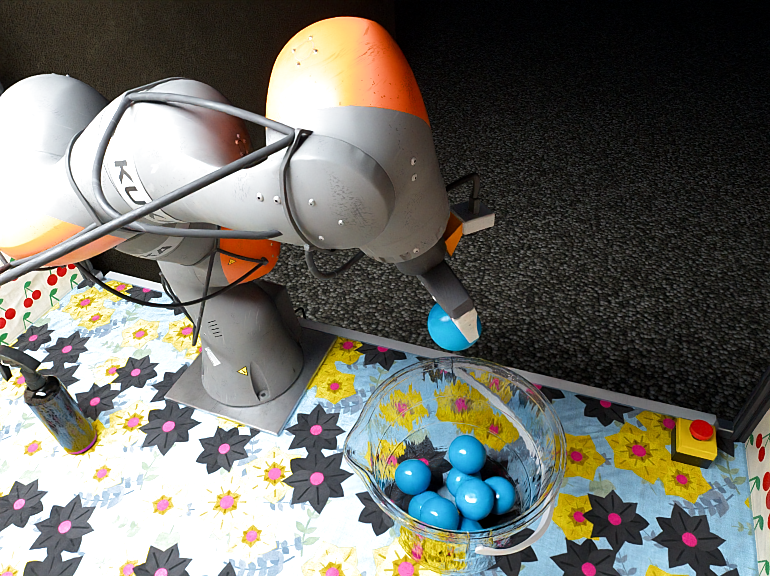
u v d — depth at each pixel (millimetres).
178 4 2011
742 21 5718
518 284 2537
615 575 854
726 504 929
